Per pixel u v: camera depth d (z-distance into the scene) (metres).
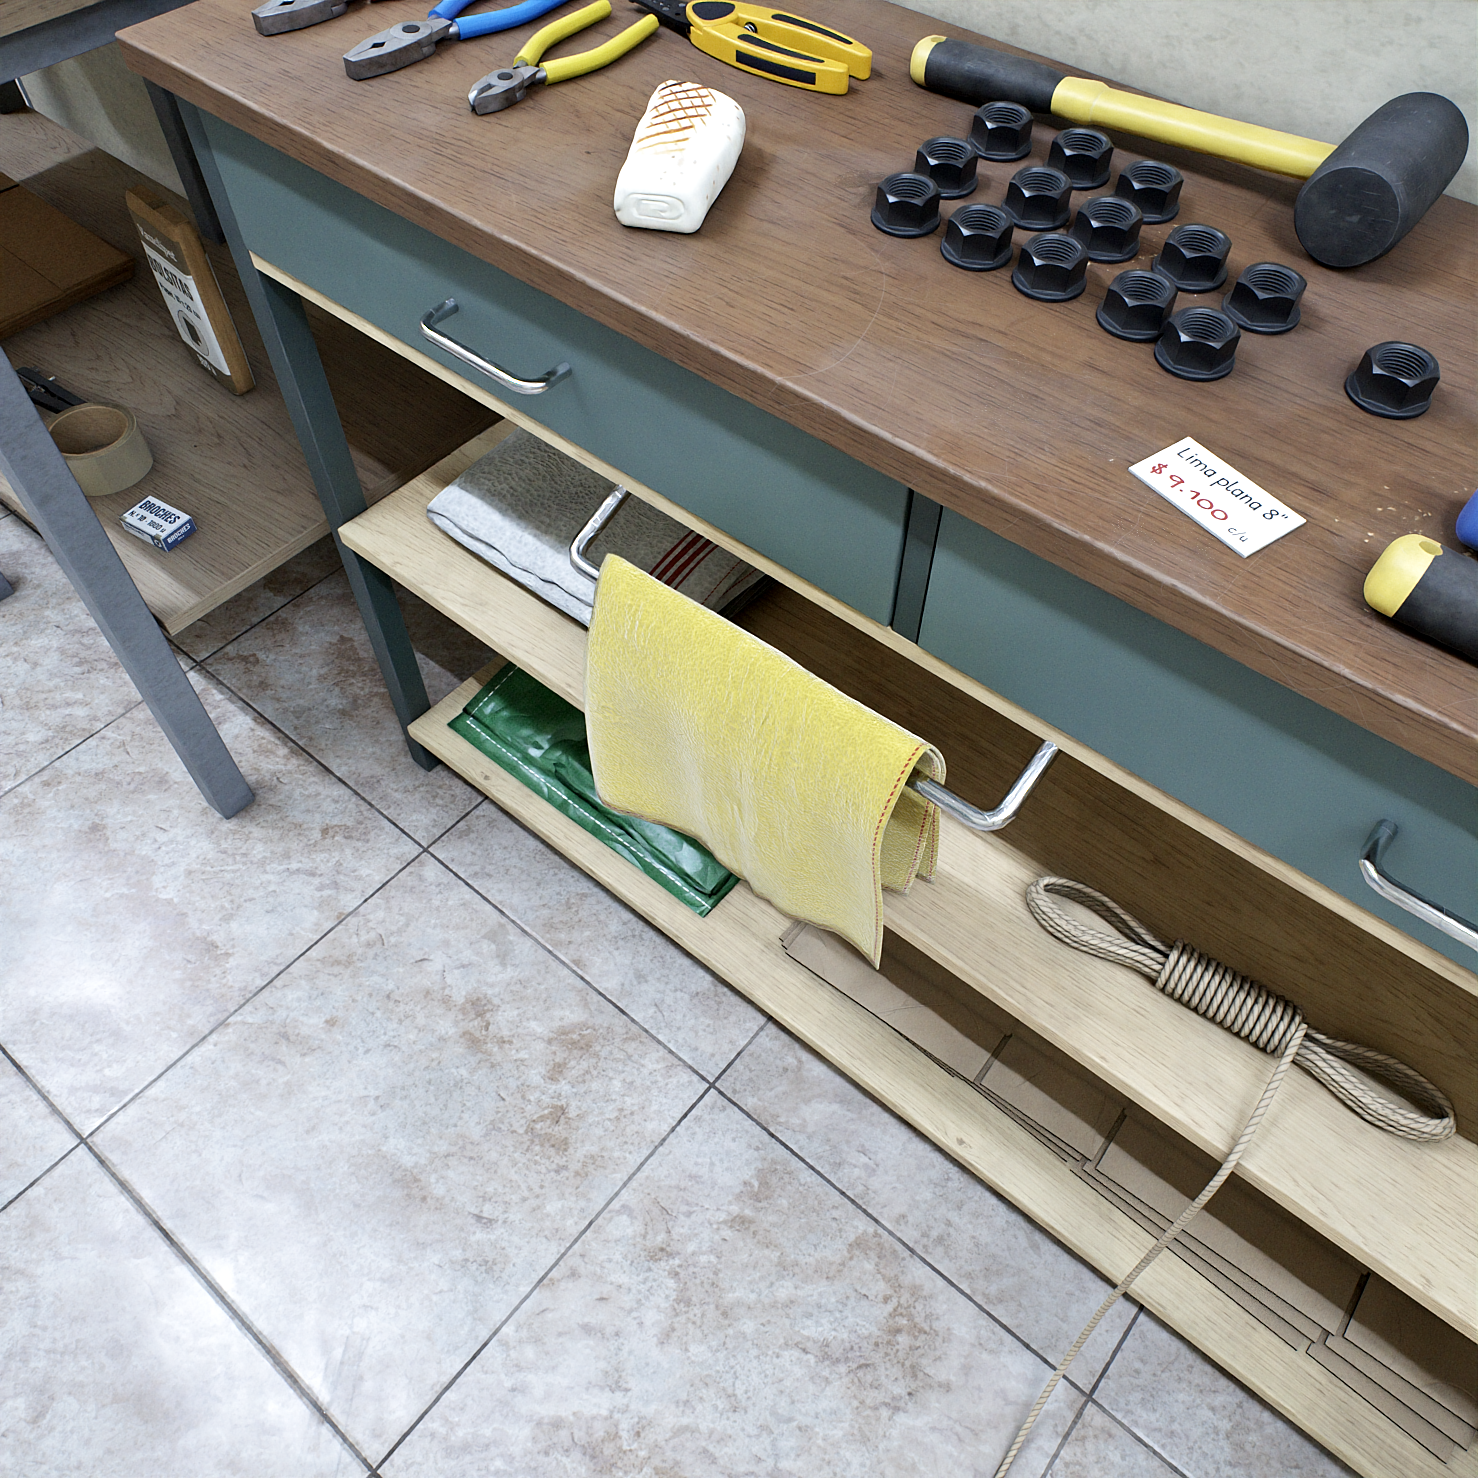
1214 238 0.636
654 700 0.753
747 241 0.660
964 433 0.564
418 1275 1.110
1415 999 0.850
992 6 0.799
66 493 1.035
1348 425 0.570
